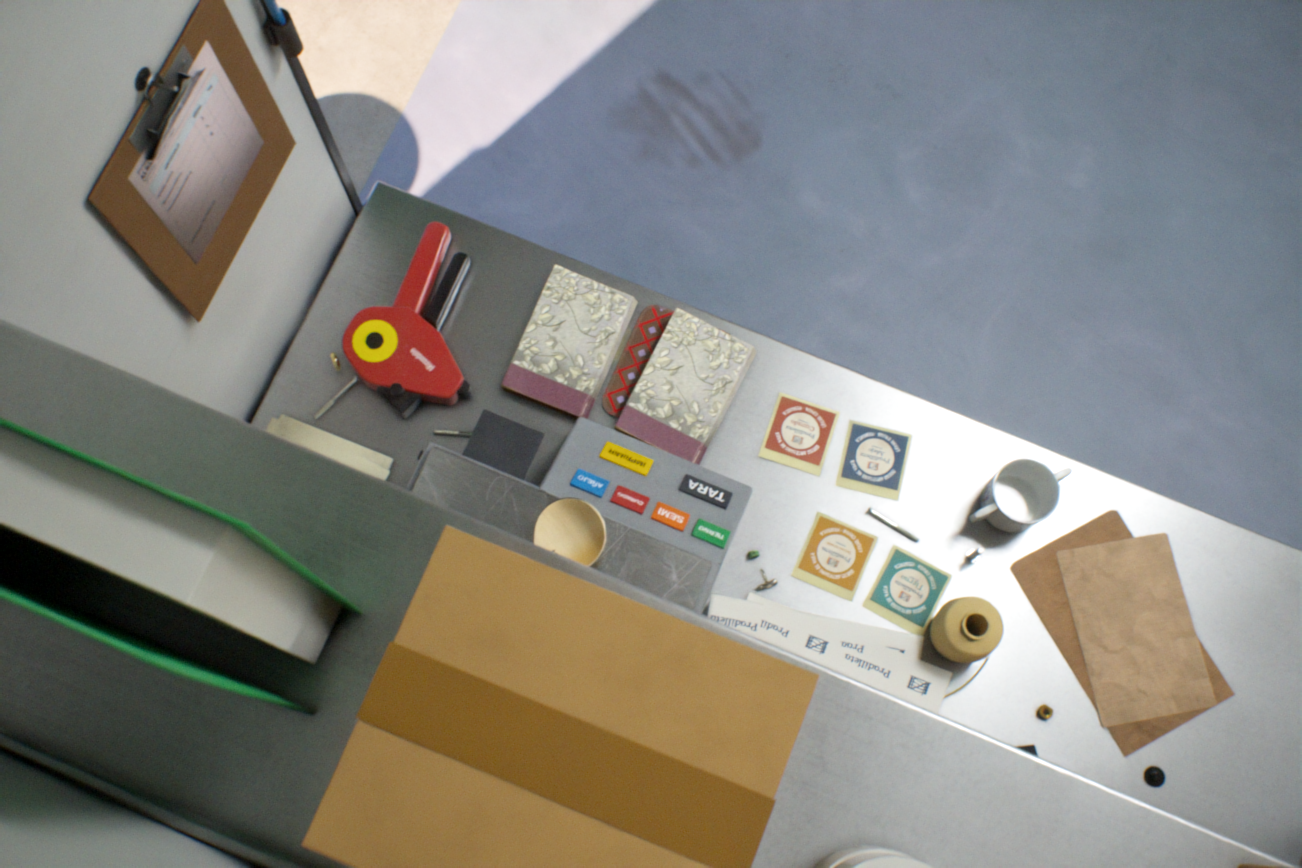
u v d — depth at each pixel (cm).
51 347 103.8
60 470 70.1
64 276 127.8
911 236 284.5
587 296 183.2
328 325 184.2
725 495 172.2
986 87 292.9
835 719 97.5
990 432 181.3
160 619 98.9
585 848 83.8
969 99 292.2
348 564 99.9
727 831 84.0
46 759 93.5
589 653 86.7
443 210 188.4
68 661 98.1
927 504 178.9
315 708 97.4
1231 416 275.5
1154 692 172.9
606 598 87.5
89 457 69.2
